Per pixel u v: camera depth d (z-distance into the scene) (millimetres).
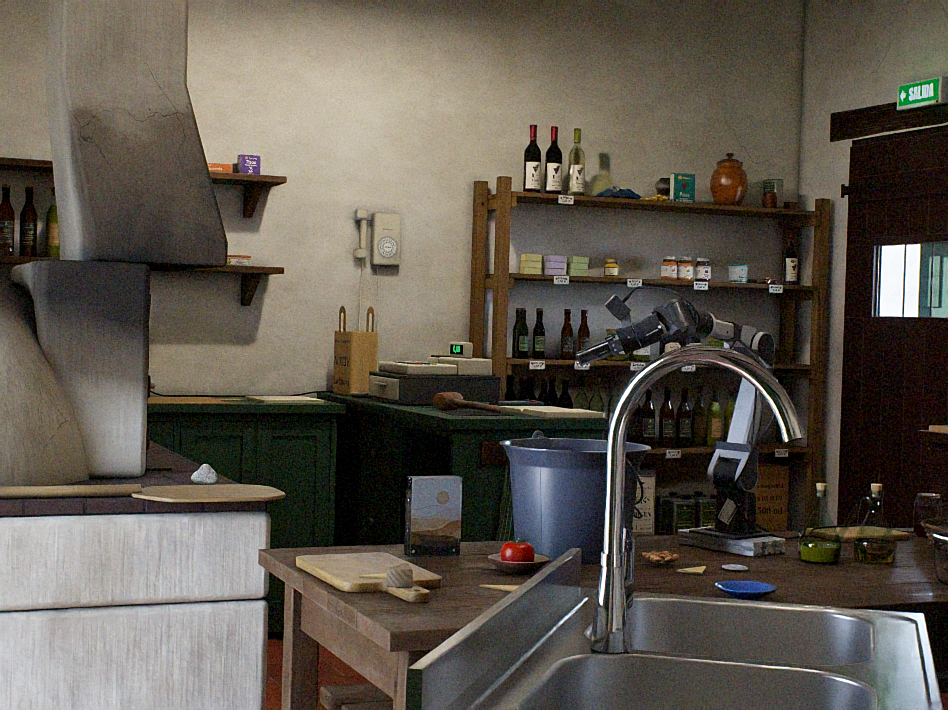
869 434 6449
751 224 6946
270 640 5606
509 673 1635
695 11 6794
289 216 6090
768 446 6754
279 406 5570
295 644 2943
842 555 3165
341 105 6162
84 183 3452
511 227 6475
